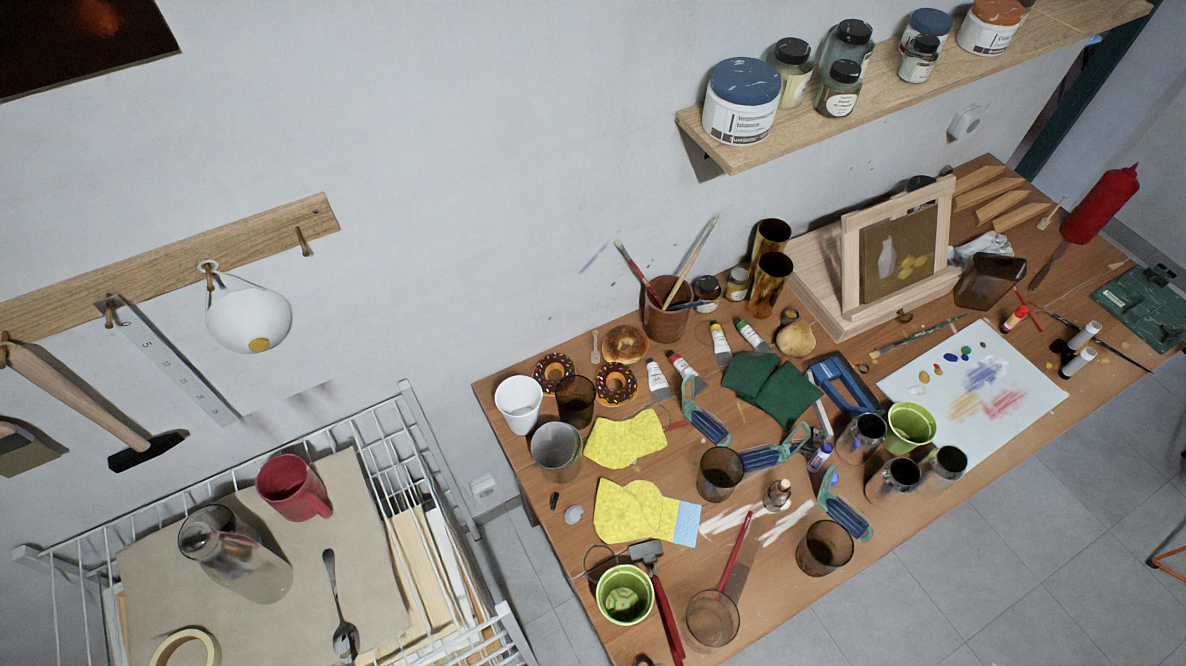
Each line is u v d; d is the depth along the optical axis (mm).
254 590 901
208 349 921
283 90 704
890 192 1675
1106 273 1533
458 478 1649
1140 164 2501
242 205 781
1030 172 2725
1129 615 1820
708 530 1161
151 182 704
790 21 1020
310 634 951
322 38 683
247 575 865
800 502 1193
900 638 1785
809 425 1287
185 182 724
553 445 1135
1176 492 2040
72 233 700
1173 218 2470
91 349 822
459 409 1398
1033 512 2000
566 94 906
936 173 1732
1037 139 2649
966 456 1244
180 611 965
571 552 1136
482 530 1953
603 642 1051
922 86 1090
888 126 1418
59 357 806
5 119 589
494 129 889
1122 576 1884
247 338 866
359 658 1038
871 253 1319
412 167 867
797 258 1475
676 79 991
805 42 993
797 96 1020
